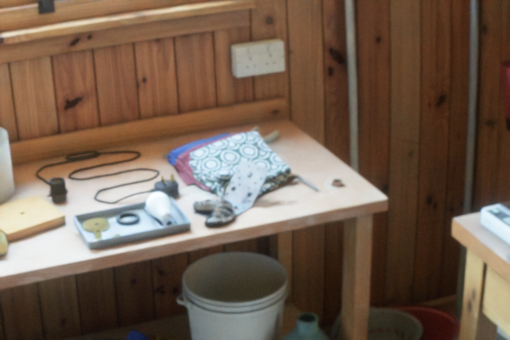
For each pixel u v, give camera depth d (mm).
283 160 2615
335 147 2979
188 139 2810
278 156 2641
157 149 2768
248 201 2395
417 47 2893
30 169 2740
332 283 3187
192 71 2785
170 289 3069
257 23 2761
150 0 2694
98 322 3065
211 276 2851
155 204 2353
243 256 2829
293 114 2904
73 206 2503
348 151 2995
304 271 3145
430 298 3306
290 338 2601
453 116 3022
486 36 2885
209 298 2871
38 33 2621
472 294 2270
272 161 2501
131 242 2299
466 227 2201
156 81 2777
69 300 3012
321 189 2436
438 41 2899
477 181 3126
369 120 2965
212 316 2644
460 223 2222
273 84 2851
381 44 2865
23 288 2964
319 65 2854
